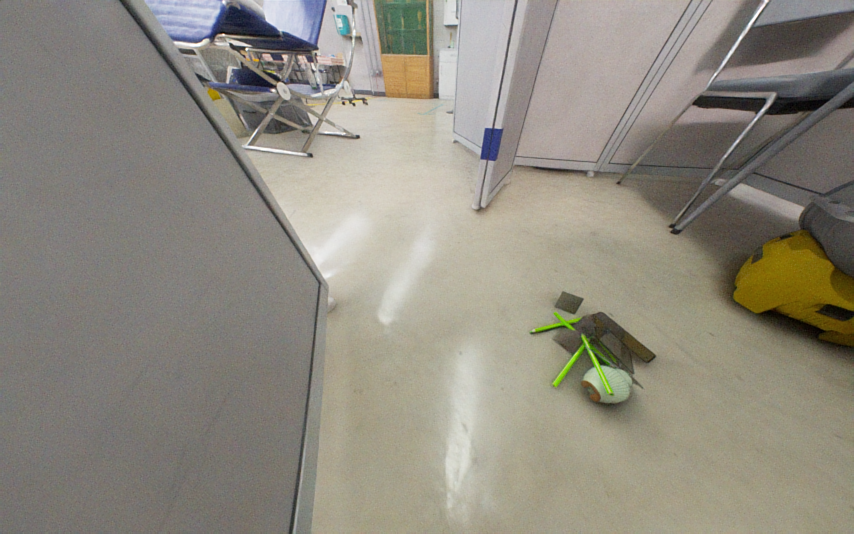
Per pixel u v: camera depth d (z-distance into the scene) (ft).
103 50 0.615
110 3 0.681
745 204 3.524
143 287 0.533
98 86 0.573
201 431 0.585
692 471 1.177
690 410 1.378
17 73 0.460
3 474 0.345
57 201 0.446
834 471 1.227
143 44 0.735
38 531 0.362
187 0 3.626
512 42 1.934
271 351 0.937
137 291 0.520
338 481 1.114
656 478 1.149
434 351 1.625
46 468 0.372
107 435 0.431
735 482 1.161
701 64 3.209
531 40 2.263
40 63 0.494
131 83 0.654
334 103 13.417
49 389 0.386
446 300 1.992
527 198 3.669
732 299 2.057
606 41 3.228
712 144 3.759
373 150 5.764
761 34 2.984
